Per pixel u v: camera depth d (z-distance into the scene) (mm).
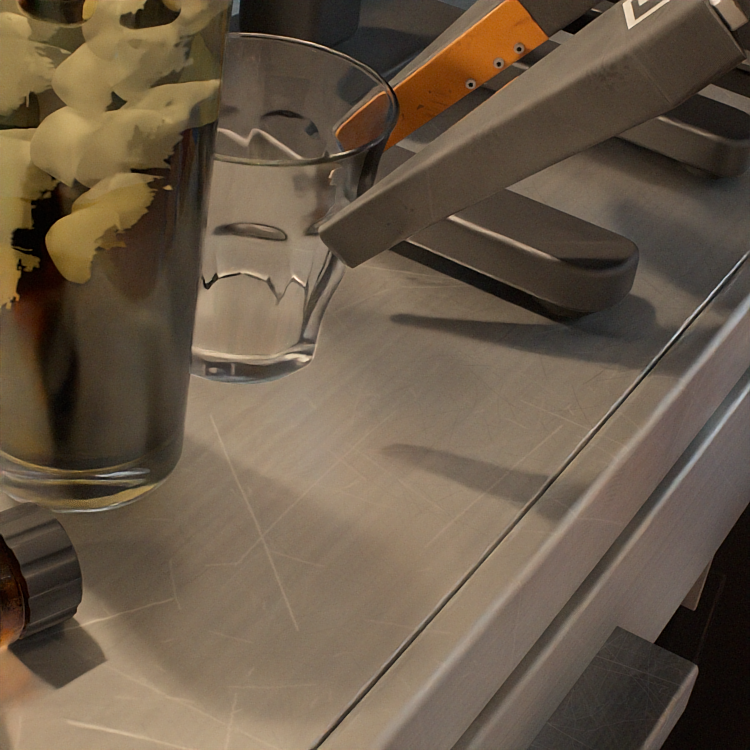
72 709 382
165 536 436
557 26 485
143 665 396
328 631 414
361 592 428
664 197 632
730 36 382
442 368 517
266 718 387
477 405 503
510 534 455
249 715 387
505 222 553
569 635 506
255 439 476
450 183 430
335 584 429
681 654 979
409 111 503
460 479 472
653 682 553
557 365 526
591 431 499
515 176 422
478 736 459
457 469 476
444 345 528
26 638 399
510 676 480
